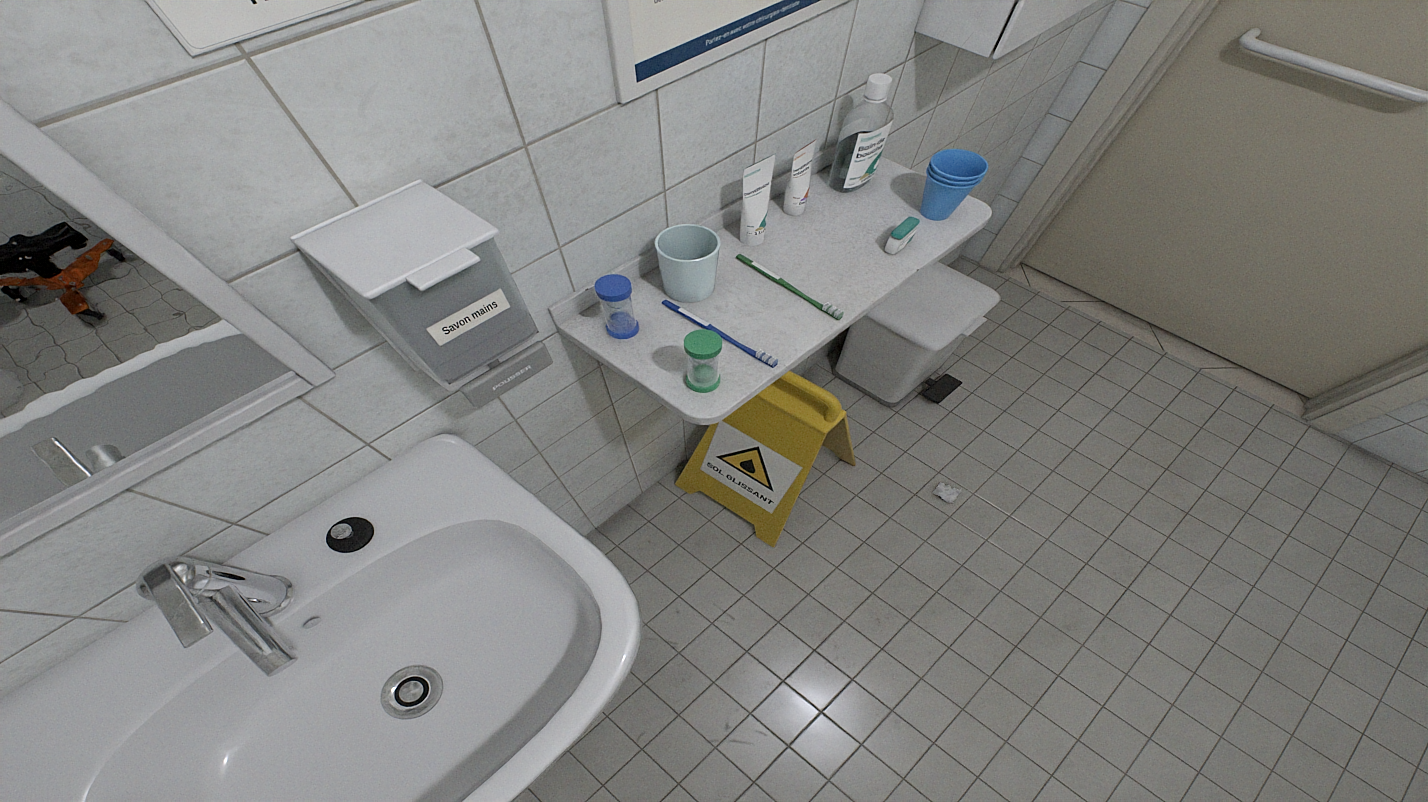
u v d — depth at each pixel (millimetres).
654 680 1362
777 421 1202
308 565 690
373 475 751
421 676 751
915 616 1441
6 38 300
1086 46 1385
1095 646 1408
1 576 514
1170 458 1672
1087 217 1790
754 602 1455
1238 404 1768
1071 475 1642
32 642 589
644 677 1365
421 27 422
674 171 722
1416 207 1306
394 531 713
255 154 411
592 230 700
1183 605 1459
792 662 1384
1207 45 1326
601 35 522
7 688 610
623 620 661
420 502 732
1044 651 1401
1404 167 1271
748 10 603
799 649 1399
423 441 777
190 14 335
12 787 575
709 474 1478
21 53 307
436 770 695
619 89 570
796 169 815
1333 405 1659
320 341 558
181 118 369
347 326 566
